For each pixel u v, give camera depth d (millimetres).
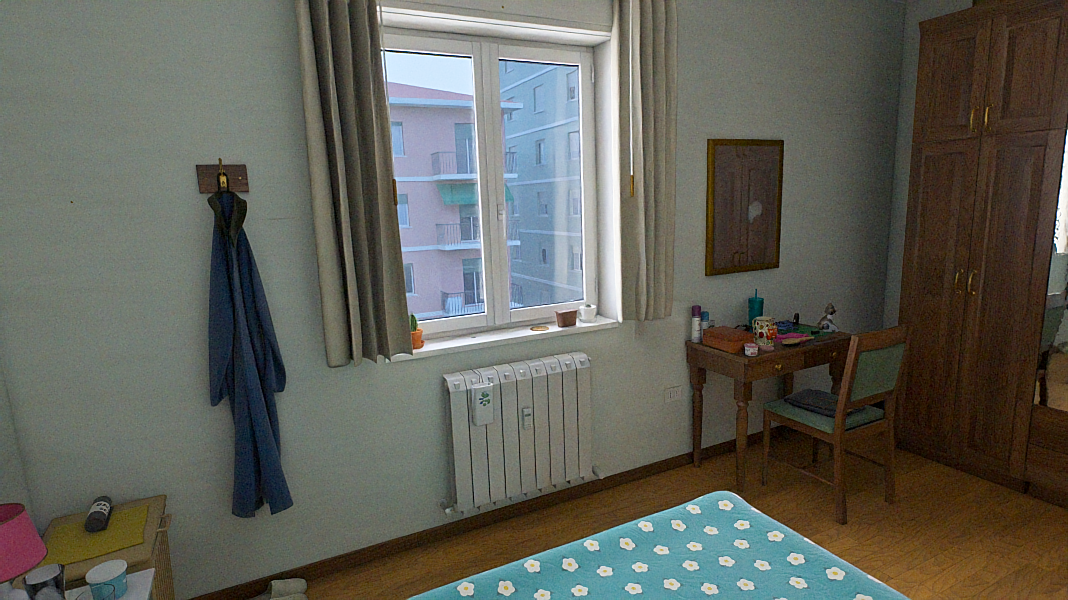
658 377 3143
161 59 1945
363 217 2132
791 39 3234
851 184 3642
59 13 1810
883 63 3616
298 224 2211
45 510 1977
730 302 3309
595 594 1443
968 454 3043
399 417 2505
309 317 2278
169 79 1963
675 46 2651
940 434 3159
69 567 1662
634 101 2626
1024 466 2823
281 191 2168
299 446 2331
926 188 3085
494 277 2767
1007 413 2864
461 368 2606
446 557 2538
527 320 2920
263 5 2057
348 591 2338
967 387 3011
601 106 2871
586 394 2795
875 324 3964
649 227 2731
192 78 1992
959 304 3001
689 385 3256
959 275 2985
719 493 1870
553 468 2769
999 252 2815
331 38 2134
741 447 2942
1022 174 2698
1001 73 2726
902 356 2691
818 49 3341
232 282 1987
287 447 2310
